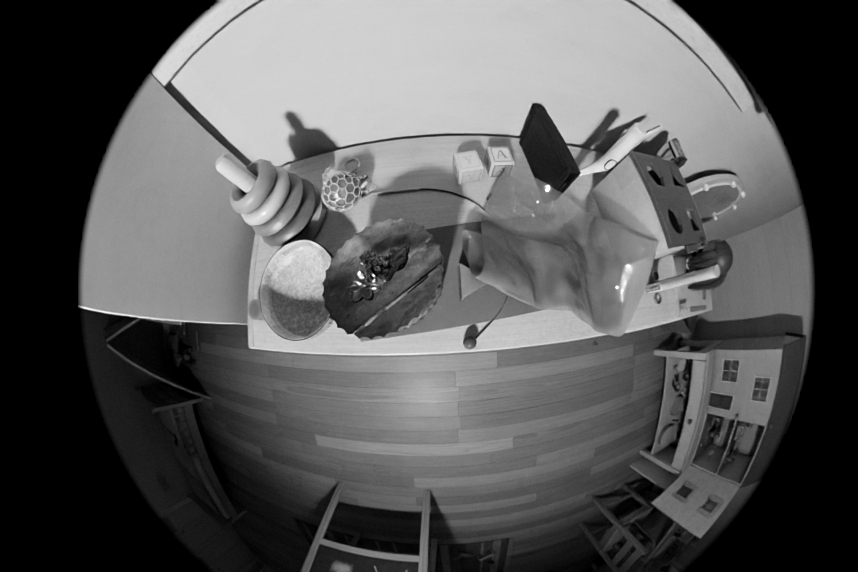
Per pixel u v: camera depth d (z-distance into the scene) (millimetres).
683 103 133
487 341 283
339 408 1060
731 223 445
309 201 266
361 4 86
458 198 308
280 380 1072
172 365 955
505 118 301
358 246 209
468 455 1031
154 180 82
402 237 211
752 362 292
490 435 1048
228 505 667
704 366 634
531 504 967
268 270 252
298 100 206
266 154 293
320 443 1024
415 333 282
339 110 252
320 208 290
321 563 361
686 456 535
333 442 1029
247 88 139
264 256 297
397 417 1060
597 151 349
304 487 963
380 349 281
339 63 167
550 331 285
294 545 811
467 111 288
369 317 201
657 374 1076
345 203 275
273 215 222
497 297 288
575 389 1078
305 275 286
